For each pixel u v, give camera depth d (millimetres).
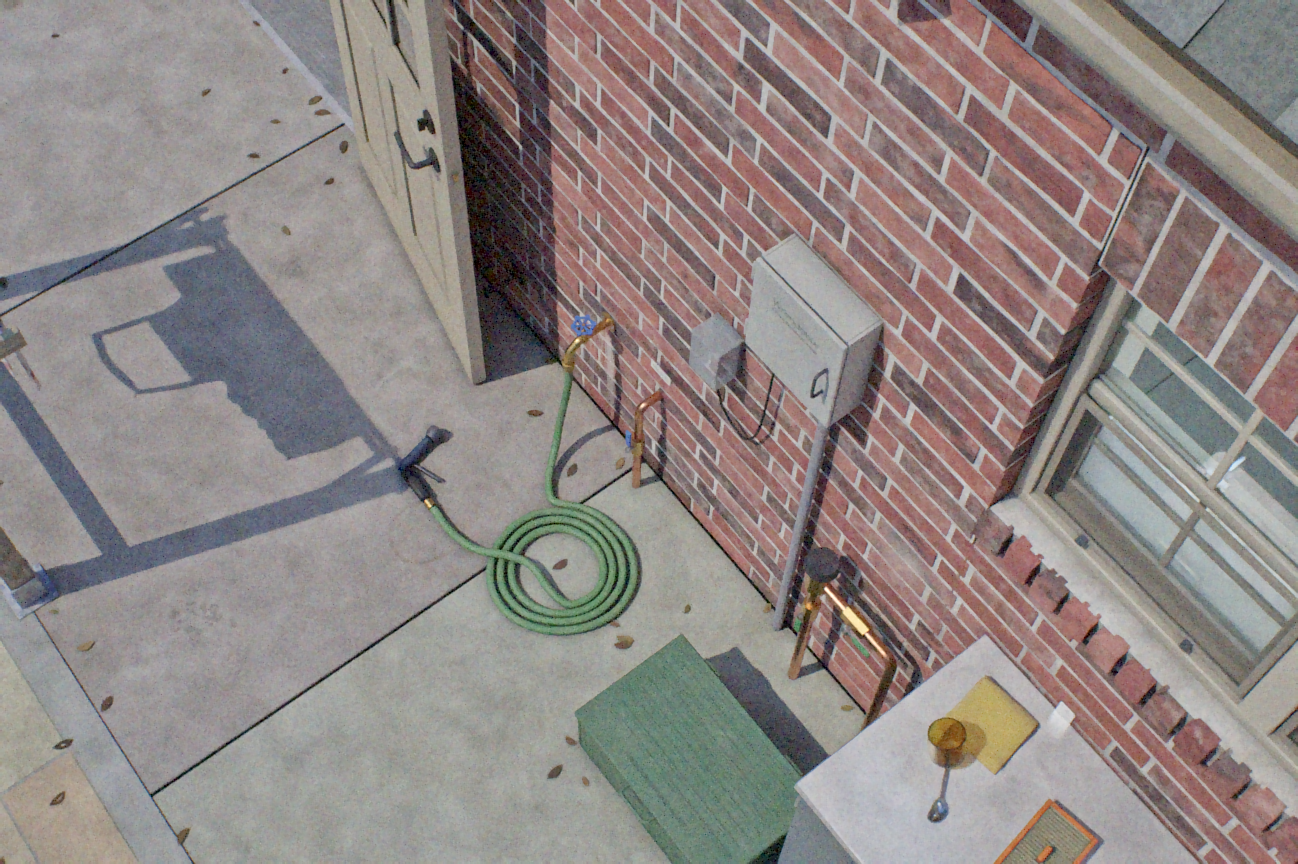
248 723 4301
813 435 3671
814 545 4014
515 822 4183
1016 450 3005
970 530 3293
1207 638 3019
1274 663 2814
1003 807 3301
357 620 4450
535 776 4244
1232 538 2718
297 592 4488
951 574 3478
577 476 4679
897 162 2795
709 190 3442
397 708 4329
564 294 4529
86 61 5416
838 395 3263
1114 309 2619
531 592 4499
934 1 2475
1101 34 1679
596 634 4441
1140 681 3014
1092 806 3305
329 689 4352
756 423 3901
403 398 4797
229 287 4981
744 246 3453
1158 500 2839
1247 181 1614
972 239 2732
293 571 4518
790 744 4297
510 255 4715
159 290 4971
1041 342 2728
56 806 4180
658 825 4024
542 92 3896
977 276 2779
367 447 4715
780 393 3700
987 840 3267
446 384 4823
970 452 3122
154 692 4339
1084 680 3239
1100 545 3110
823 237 3142
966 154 2613
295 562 4532
